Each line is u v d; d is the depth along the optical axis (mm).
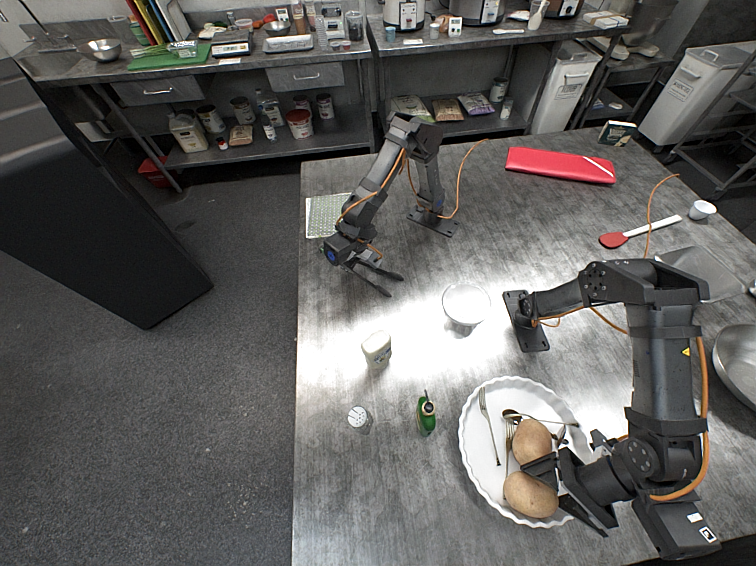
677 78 2321
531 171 1174
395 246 986
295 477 623
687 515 385
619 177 1167
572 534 562
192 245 2158
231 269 2023
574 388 714
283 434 1435
